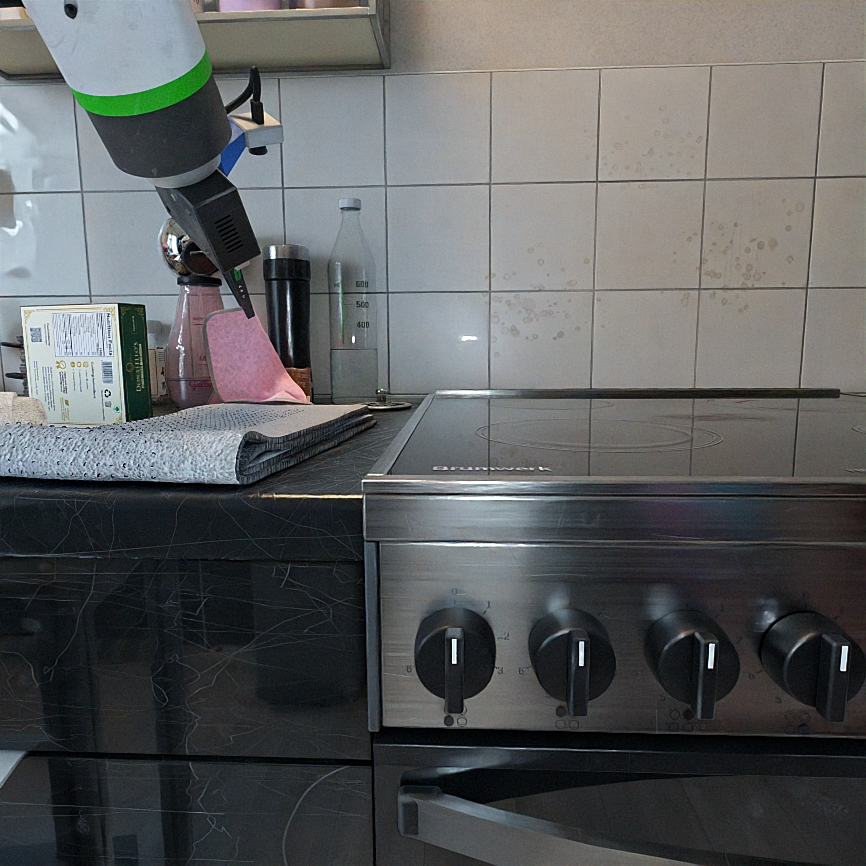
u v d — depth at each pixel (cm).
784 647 29.9
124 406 61.9
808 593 31.1
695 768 32.4
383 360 93.9
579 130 88.0
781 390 86.5
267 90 89.4
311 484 37.4
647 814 33.0
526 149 88.7
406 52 88.4
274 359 71.0
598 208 89.4
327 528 34.8
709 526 30.5
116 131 45.3
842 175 87.1
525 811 33.4
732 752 32.3
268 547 35.2
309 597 38.2
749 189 88.0
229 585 38.4
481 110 88.3
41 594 39.1
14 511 35.6
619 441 43.9
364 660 38.6
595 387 92.9
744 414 60.7
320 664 38.8
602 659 30.0
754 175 87.7
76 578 38.8
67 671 39.7
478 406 70.7
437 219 90.7
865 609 31.1
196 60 44.4
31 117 91.5
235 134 53.0
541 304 91.6
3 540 35.9
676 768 32.5
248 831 40.7
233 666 39.1
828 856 32.8
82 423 63.8
